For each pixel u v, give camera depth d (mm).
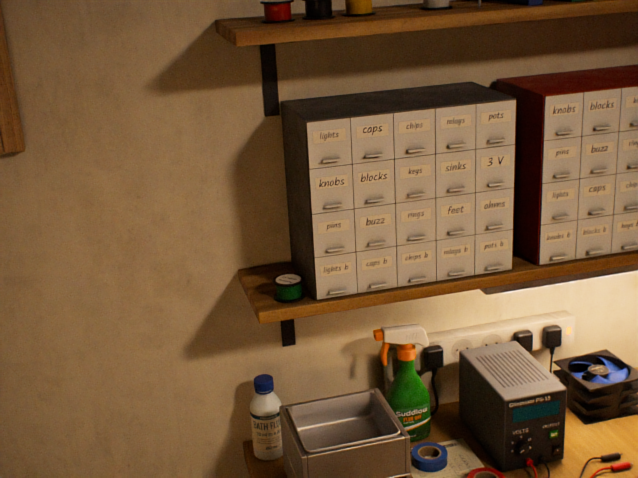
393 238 1360
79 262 1431
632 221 1463
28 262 1409
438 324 1644
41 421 1503
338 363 1616
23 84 1321
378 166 1315
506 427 1447
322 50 1421
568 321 1674
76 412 1514
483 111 1330
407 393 1550
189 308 1506
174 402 1556
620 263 1473
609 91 1374
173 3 1338
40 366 1471
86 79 1342
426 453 1537
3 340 1440
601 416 1617
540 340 1671
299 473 1361
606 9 1317
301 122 1287
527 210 1454
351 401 1492
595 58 1550
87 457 1547
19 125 1314
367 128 1291
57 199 1389
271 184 1472
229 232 1480
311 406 1475
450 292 1406
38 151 1358
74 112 1353
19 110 1331
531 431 1463
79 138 1367
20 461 1517
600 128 1381
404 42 1451
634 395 1638
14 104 1302
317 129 1272
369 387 1650
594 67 1555
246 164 1449
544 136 1370
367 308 1595
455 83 1479
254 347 1562
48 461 1531
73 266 1430
